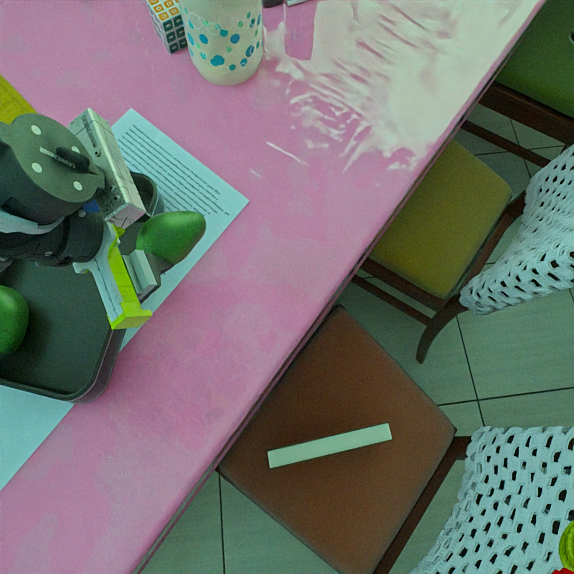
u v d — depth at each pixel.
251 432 0.789
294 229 0.590
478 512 0.648
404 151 0.624
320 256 0.568
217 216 0.598
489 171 0.983
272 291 0.555
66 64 0.693
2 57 0.697
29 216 0.276
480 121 1.616
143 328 0.544
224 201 0.606
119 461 0.488
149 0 0.662
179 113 0.660
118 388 0.519
